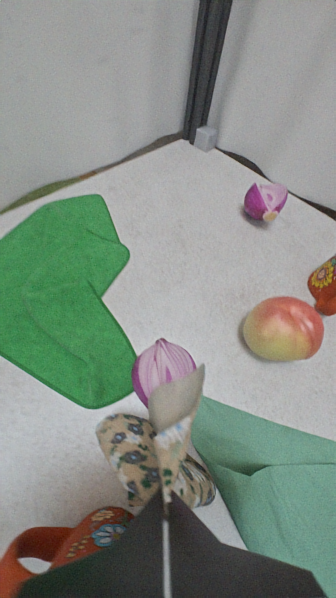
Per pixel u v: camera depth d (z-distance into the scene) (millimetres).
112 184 415
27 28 253
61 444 213
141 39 343
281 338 217
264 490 186
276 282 329
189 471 154
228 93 431
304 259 356
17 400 229
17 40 256
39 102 308
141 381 193
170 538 66
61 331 256
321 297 306
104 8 283
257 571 53
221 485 187
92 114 361
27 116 314
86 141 385
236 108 434
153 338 273
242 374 259
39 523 186
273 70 367
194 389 125
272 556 167
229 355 269
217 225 380
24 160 351
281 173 435
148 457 135
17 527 184
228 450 220
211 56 378
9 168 341
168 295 304
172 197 409
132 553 61
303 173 408
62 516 189
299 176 416
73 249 315
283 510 196
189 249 349
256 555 59
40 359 248
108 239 337
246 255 351
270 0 318
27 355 249
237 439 224
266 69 371
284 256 356
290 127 388
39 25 256
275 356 230
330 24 297
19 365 244
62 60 291
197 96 429
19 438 213
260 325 230
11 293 286
